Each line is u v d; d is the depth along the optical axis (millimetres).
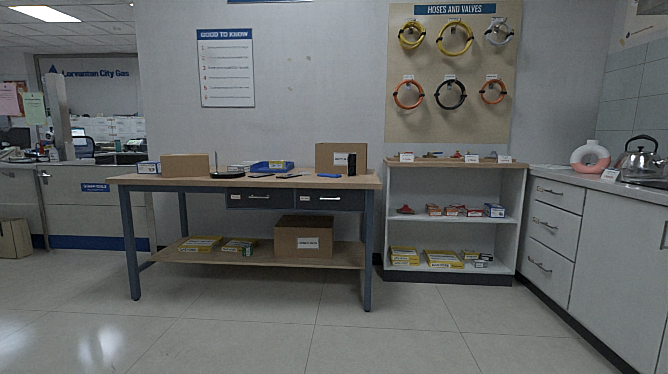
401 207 2318
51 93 2709
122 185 1742
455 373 1325
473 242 2326
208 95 2287
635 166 1511
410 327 1638
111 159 4252
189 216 2477
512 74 2098
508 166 1913
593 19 2022
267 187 1672
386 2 2094
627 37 1903
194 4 2186
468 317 1732
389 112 2201
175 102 2321
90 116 6758
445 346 1493
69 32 5141
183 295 1944
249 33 2188
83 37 5409
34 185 2556
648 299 1159
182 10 2199
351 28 2139
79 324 1643
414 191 2289
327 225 2030
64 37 5417
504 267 2125
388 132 2227
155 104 2335
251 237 2471
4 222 2416
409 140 2226
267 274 2242
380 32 2130
